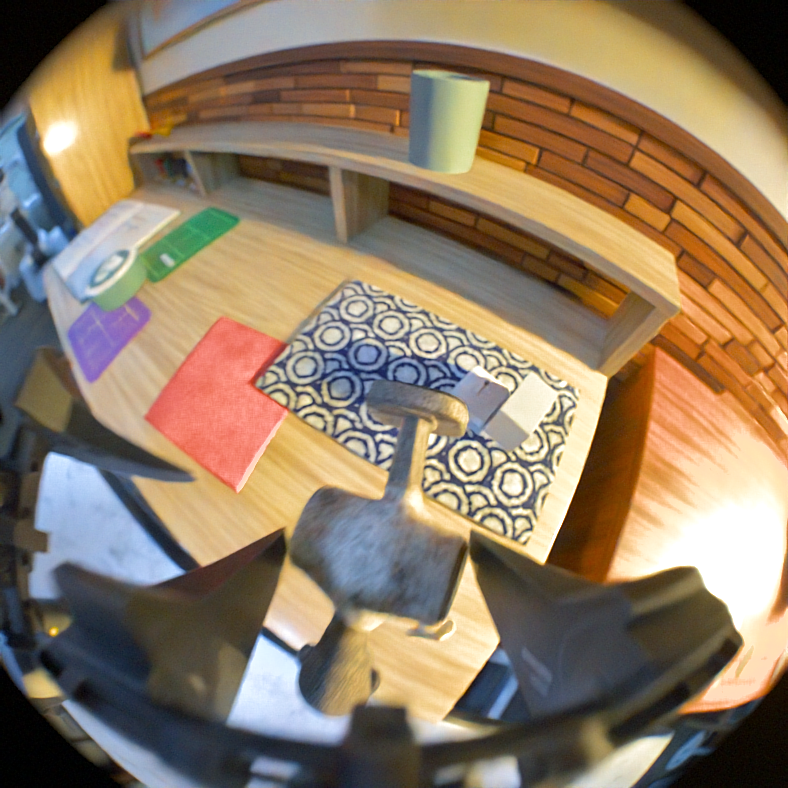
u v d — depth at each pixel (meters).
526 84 0.193
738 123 0.079
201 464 0.247
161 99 0.403
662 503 0.227
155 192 0.529
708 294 0.230
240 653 0.063
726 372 0.266
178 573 0.236
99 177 0.456
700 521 0.214
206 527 0.222
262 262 0.374
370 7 0.174
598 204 0.255
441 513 0.239
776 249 0.127
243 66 0.284
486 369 0.299
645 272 0.205
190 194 0.497
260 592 0.082
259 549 0.087
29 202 1.042
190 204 0.473
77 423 0.076
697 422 0.270
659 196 0.202
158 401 0.274
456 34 0.179
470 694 0.639
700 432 0.264
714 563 0.188
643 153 0.182
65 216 0.889
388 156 0.273
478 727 0.181
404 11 0.170
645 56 0.099
